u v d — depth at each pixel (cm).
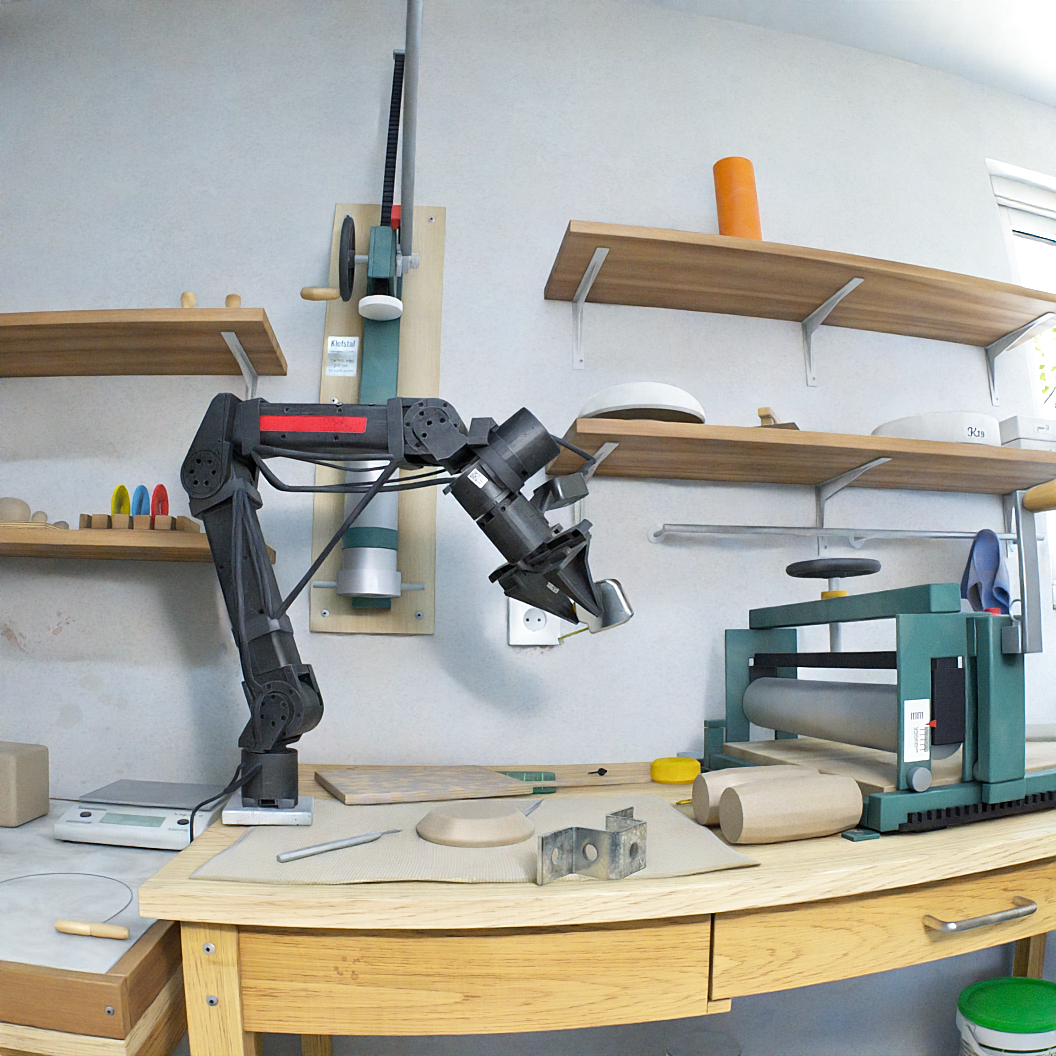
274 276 133.9
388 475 81.3
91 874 77.0
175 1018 72.1
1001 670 69.7
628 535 135.3
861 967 61.5
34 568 121.2
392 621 126.4
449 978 57.4
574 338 138.9
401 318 133.9
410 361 133.0
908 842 65.8
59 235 129.8
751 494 139.4
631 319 141.3
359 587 112.4
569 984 58.5
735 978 60.0
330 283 133.2
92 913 65.1
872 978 129.3
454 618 129.5
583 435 109.9
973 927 59.6
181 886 53.9
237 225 134.4
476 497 80.5
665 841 72.1
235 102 138.0
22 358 116.3
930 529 143.5
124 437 126.5
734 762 105.1
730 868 62.3
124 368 124.2
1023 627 66.8
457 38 146.2
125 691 120.6
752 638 118.5
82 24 136.7
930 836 67.1
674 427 110.5
